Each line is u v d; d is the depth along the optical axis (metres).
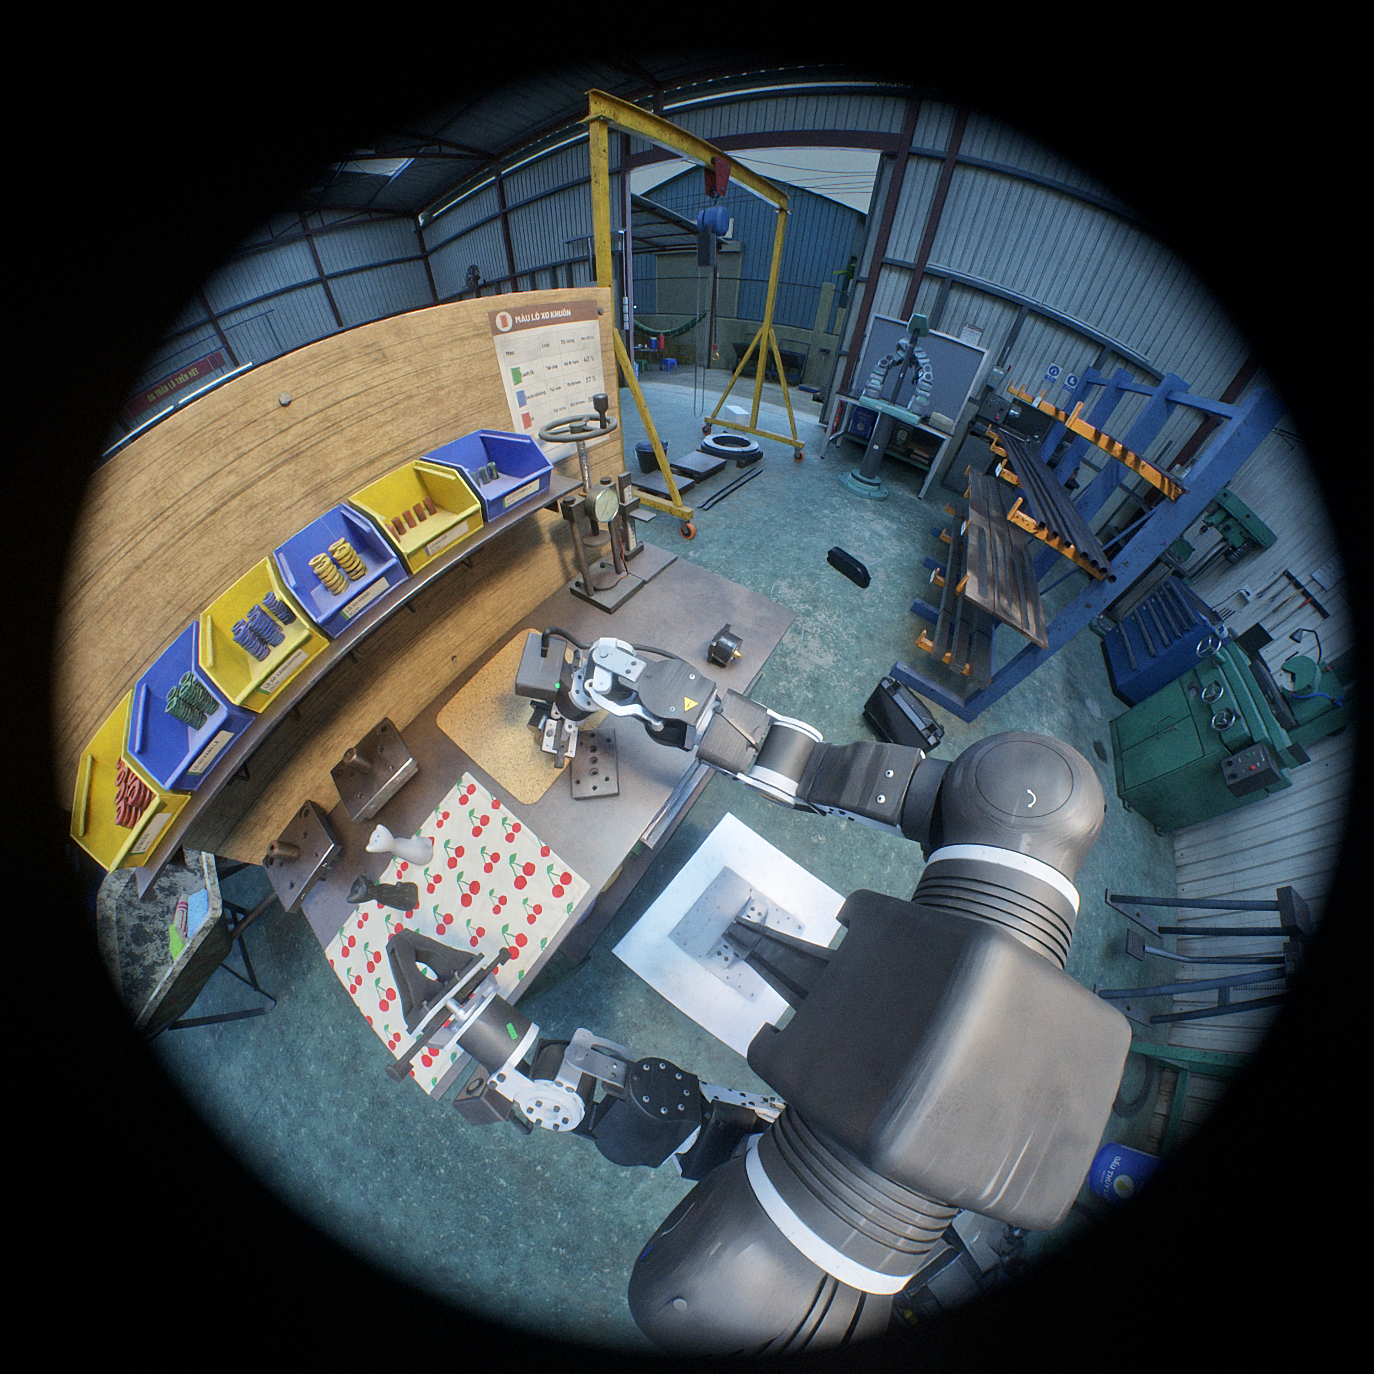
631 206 2.779
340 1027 0.707
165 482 0.104
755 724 0.340
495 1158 0.583
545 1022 0.882
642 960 0.673
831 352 5.320
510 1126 0.661
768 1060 0.147
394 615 0.420
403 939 0.211
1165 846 1.209
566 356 0.409
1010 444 1.571
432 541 0.303
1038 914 0.115
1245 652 0.829
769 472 2.987
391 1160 0.480
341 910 0.355
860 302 2.699
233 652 0.212
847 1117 0.077
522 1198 0.513
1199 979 0.663
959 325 2.302
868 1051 0.098
